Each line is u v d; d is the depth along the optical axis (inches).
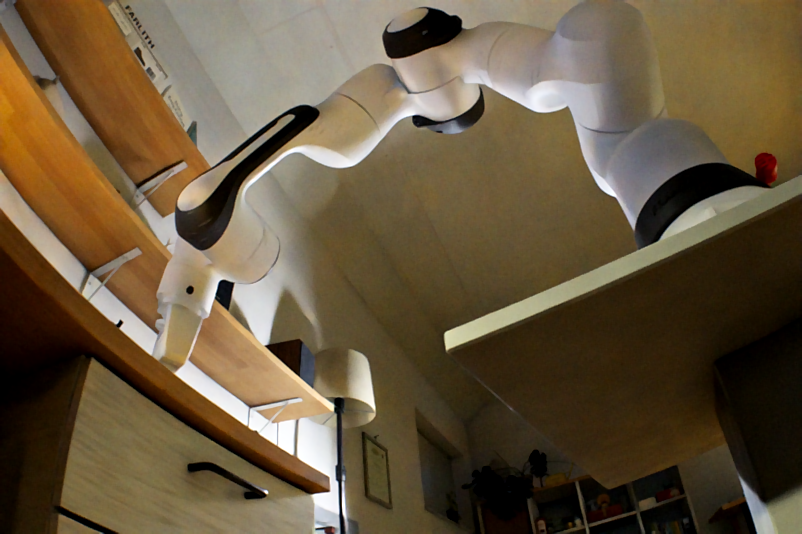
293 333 73.54
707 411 13.41
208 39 62.82
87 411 12.09
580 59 17.83
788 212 7.33
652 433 13.77
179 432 16.43
